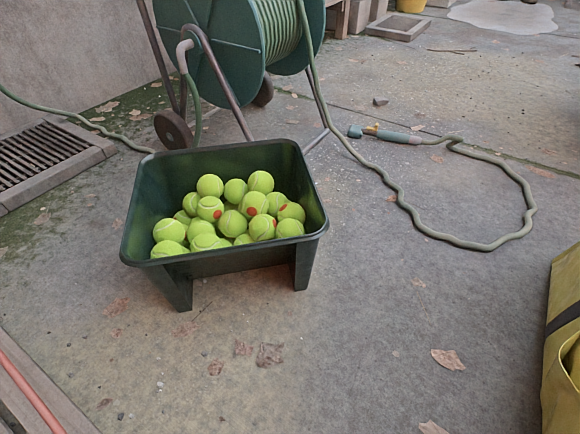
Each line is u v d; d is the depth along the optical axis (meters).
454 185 1.064
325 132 1.254
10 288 0.790
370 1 2.142
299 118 1.375
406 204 0.971
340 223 0.943
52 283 0.800
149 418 0.596
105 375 0.648
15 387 0.582
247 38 0.799
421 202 1.006
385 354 0.678
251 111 1.418
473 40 2.084
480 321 0.729
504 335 0.706
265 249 0.628
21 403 0.564
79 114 1.399
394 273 0.820
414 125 1.334
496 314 0.741
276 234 0.673
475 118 1.375
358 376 0.647
